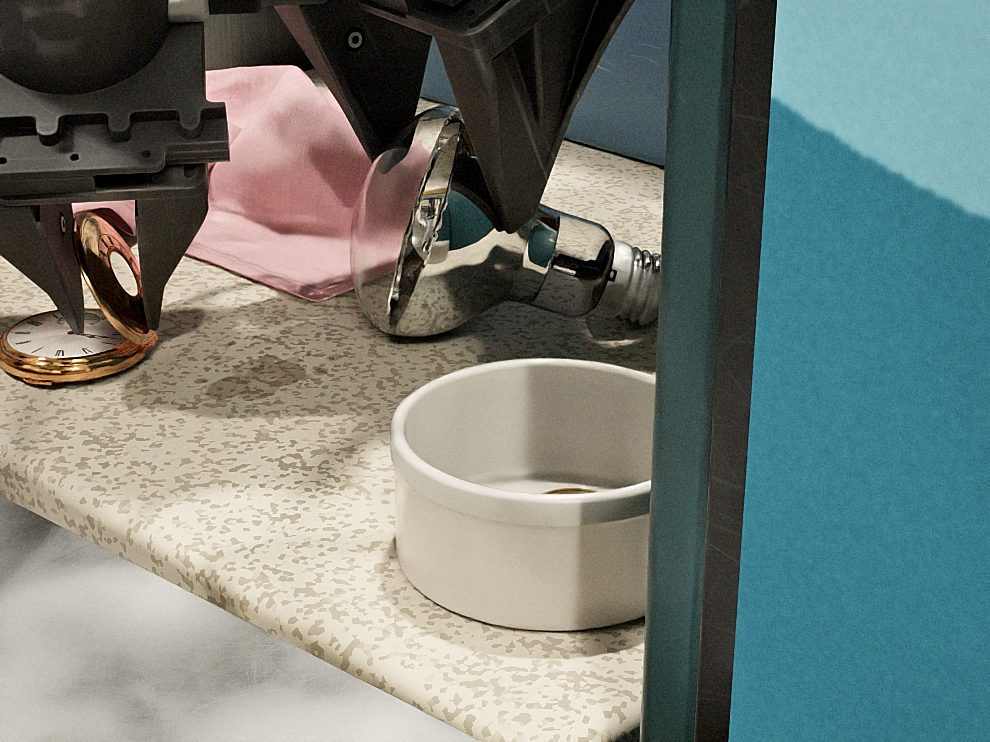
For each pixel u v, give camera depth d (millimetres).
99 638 425
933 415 320
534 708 450
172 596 442
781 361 340
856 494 337
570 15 593
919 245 312
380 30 646
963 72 297
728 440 355
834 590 347
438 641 476
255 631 428
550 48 593
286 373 623
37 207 563
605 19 595
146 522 532
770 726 369
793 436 343
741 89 329
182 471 559
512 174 604
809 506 345
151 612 435
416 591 498
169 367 627
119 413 595
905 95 305
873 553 338
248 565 510
